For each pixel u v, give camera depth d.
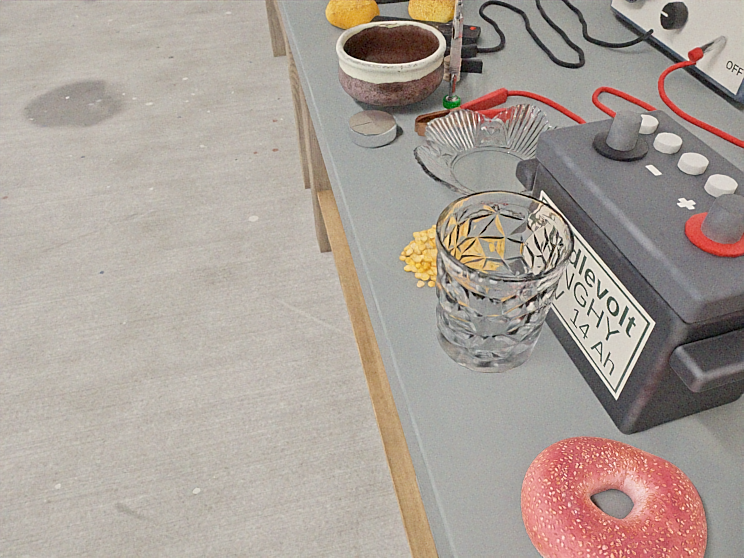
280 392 1.325
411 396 0.379
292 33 0.799
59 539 1.100
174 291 1.559
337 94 0.672
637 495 0.317
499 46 0.741
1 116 2.245
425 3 0.792
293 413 1.286
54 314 1.508
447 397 0.378
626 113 0.338
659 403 0.333
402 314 0.430
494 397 0.378
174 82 2.421
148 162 2.001
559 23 0.806
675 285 0.275
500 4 0.853
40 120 2.218
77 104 2.302
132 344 1.433
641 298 0.305
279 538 1.094
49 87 2.409
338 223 1.408
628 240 0.302
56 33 2.807
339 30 0.802
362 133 0.580
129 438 1.249
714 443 0.352
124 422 1.277
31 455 1.225
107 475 1.190
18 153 2.056
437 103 0.653
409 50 0.681
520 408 0.372
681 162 0.331
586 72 0.700
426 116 0.604
